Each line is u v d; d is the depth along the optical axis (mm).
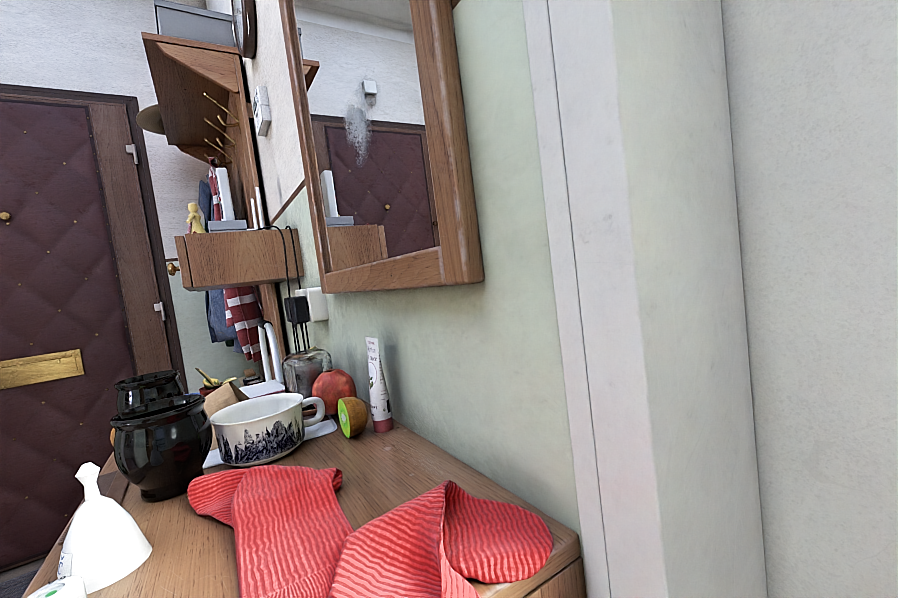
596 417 271
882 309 245
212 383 735
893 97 229
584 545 298
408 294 504
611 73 227
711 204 279
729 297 291
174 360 1979
